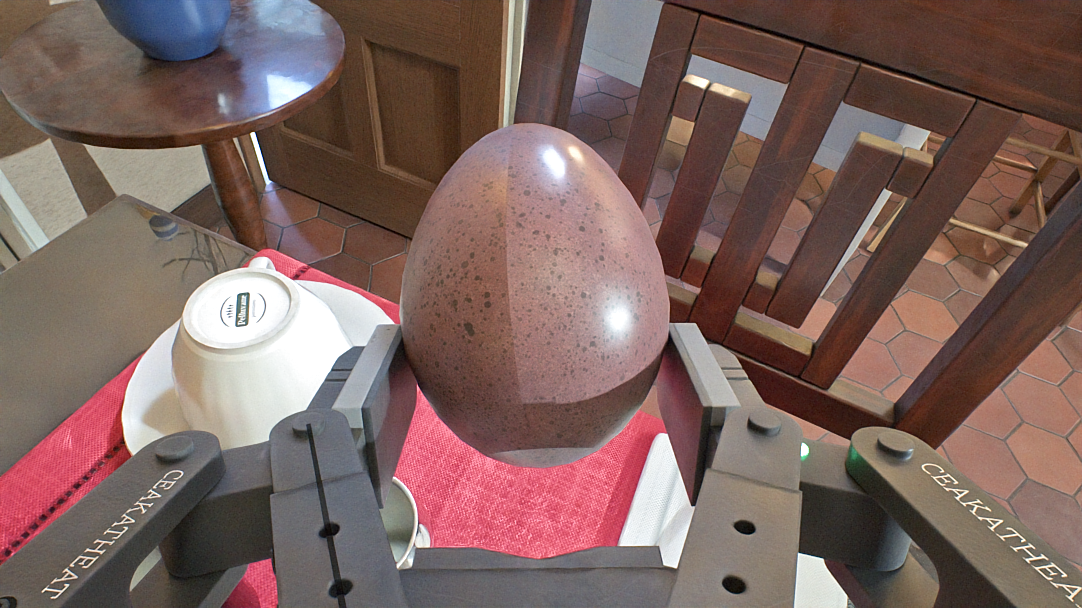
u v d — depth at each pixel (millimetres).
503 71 1199
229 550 95
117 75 817
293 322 380
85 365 465
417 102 1340
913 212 424
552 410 114
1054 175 2178
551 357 110
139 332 489
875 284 464
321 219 1683
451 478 424
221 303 384
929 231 426
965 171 396
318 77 858
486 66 1195
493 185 121
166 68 839
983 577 72
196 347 364
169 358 447
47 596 69
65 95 777
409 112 1369
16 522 378
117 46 864
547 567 76
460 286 113
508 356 110
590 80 2309
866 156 417
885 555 95
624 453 449
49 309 495
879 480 89
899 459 92
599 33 1923
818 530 97
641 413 472
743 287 515
